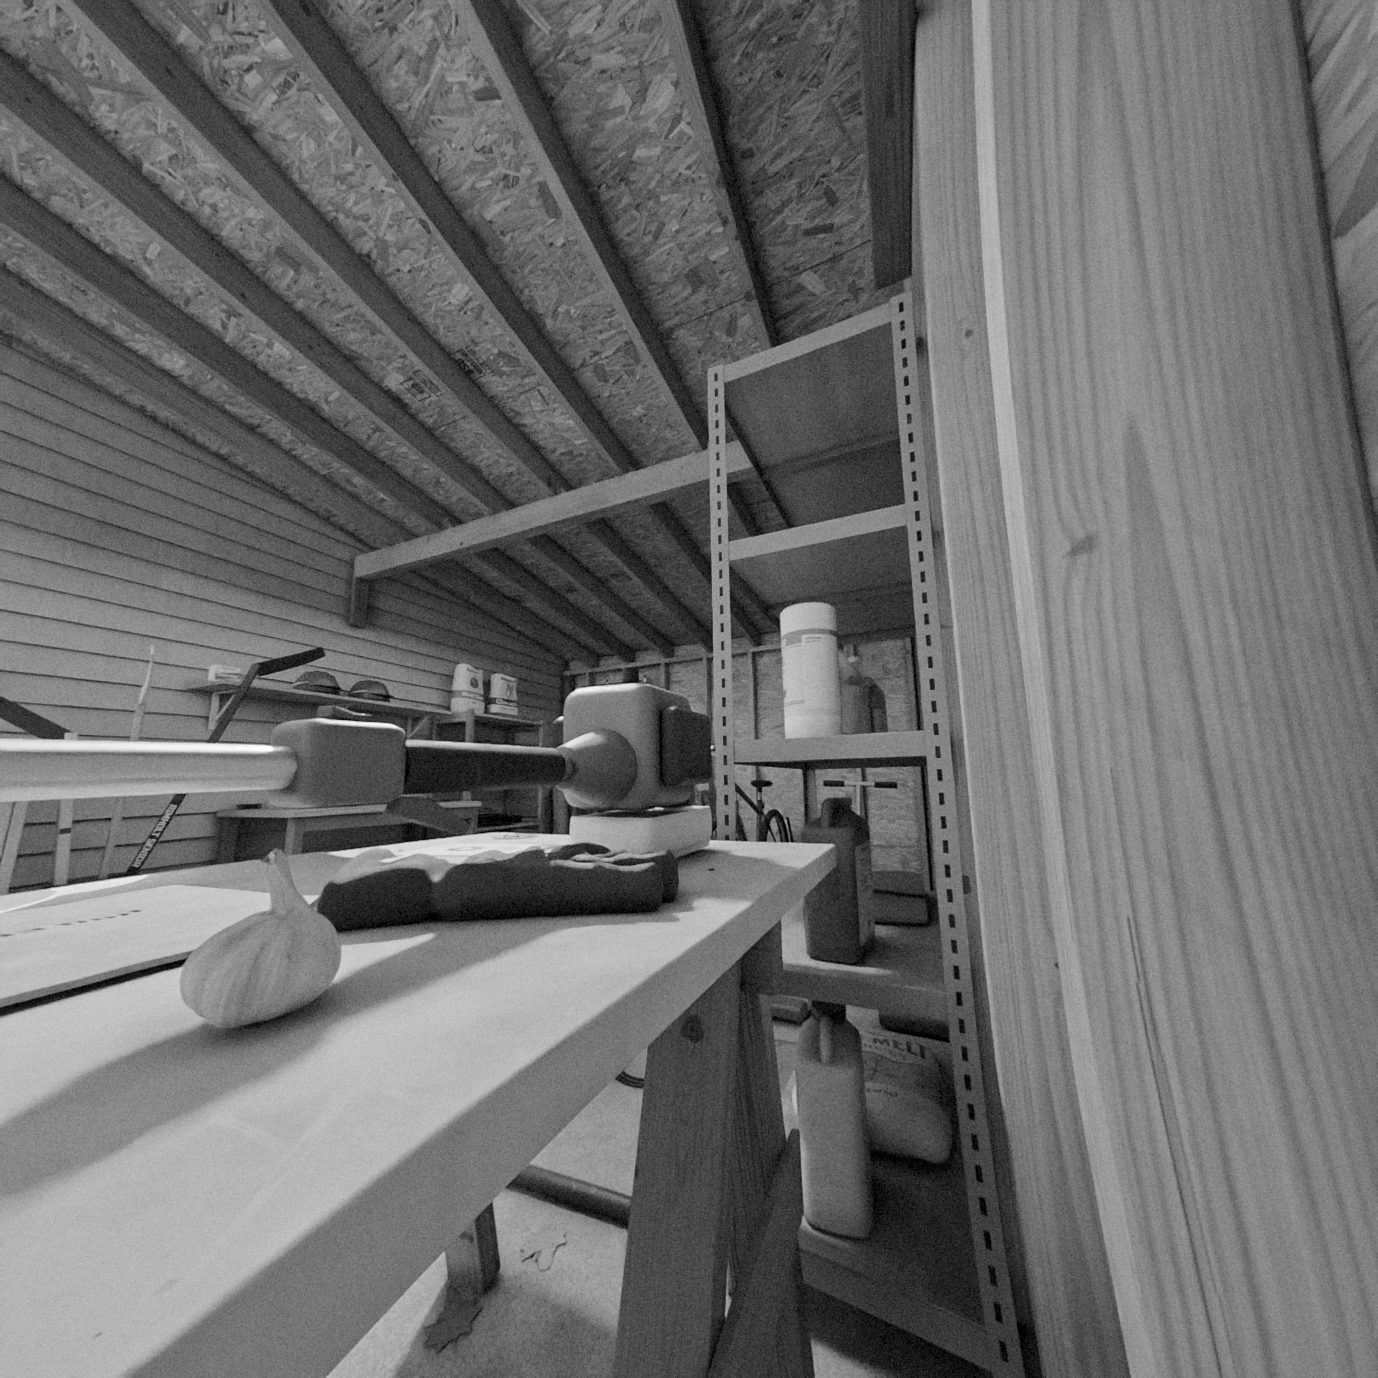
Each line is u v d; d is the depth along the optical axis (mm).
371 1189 139
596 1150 1192
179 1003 262
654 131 1390
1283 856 167
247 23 1303
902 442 933
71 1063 213
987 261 253
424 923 390
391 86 1362
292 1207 134
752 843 875
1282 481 180
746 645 4316
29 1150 165
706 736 714
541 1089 196
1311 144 191
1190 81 208
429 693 3615
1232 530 183
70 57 1393
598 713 655
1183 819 177
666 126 1380
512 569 3370
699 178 1469
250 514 2726
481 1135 170
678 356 1961
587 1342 814
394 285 1788
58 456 2191
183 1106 178
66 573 2168
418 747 384
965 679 575
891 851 3646
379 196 1566
